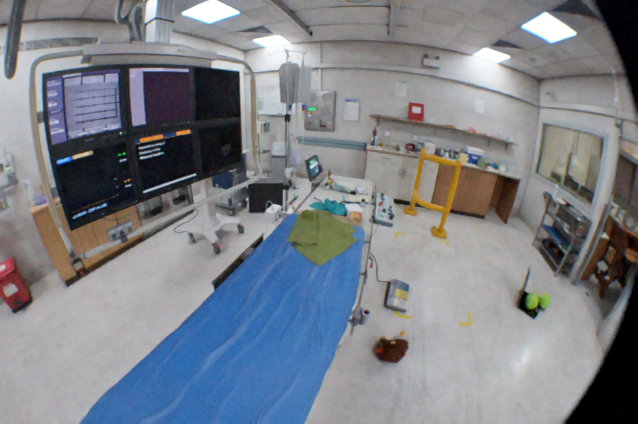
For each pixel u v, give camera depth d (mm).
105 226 1908
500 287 1264
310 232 1060
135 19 1178
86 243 1696
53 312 1118
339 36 3126
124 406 264
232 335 540
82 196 782
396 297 1523
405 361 986
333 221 1175
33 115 483
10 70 411
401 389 797
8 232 1081
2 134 933
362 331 1310
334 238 1009
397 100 3277
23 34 764
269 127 4281
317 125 4120
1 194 1003
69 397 514
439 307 1342
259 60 4215
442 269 1774
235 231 2721
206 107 1305
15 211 1175
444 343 1007
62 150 658
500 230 2198
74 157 718
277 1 1949
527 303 852
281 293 708
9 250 1073
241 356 475
